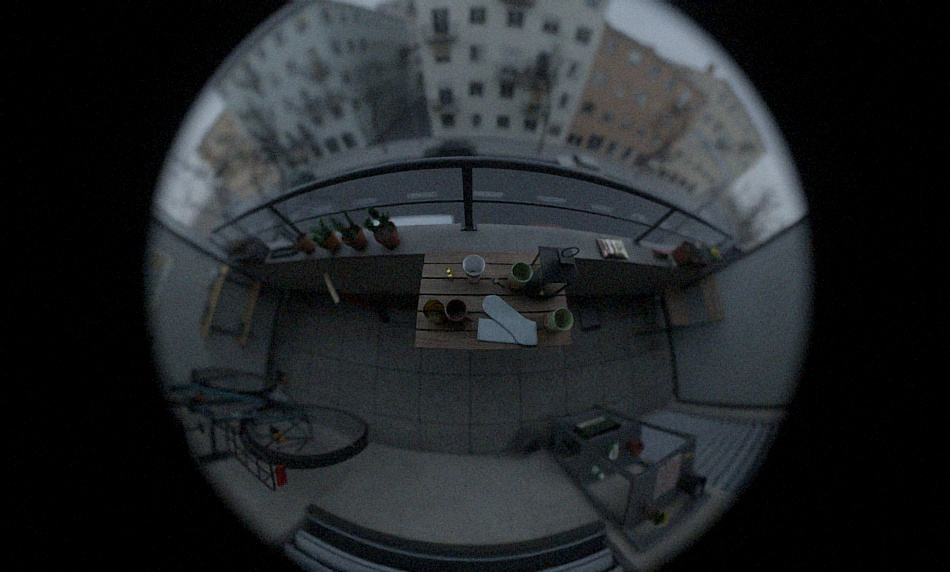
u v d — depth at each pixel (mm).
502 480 663
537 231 847
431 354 1261
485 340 610
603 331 1352
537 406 1120
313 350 1183
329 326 1287
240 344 670
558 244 821
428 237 812
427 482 619
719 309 653
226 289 623
